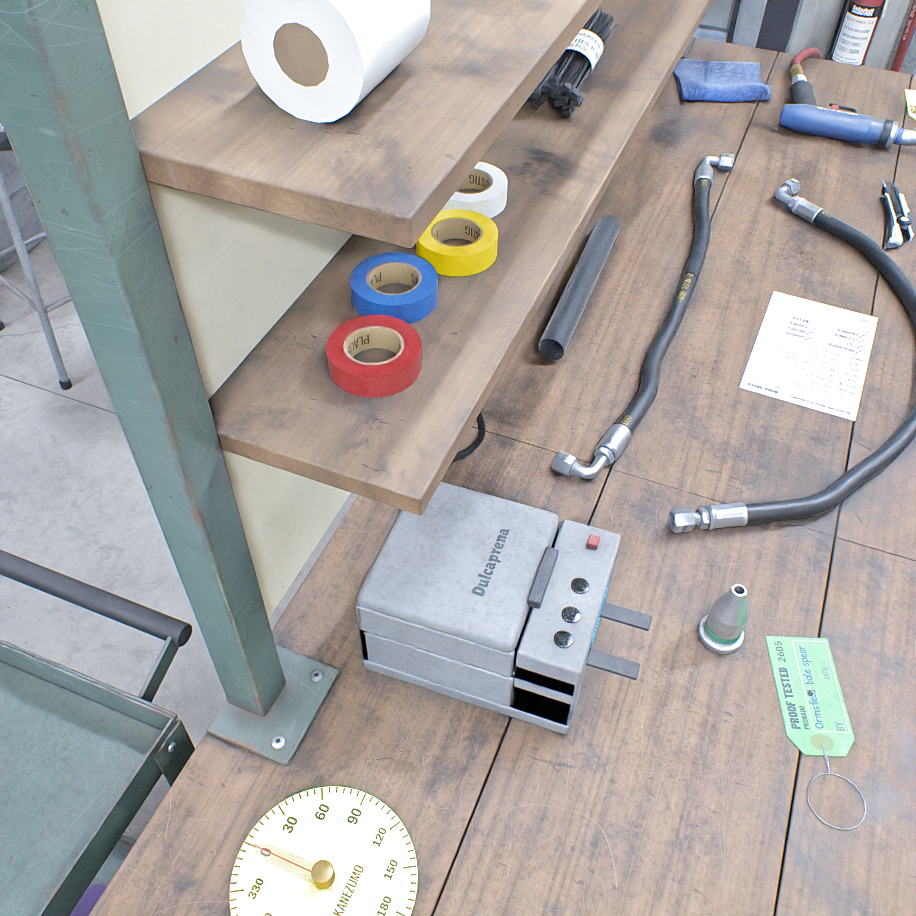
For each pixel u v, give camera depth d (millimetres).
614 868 730
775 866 733
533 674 744
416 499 552
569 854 737
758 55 1761
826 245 1328
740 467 1028
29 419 2322
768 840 747
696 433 1063
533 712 792
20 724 914
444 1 566
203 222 545
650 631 880
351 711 820
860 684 844
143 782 852
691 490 1003
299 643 867
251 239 601
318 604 897
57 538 2065
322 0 412
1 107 397
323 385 618
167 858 732
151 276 474
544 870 728
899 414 1089
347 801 760
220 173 428
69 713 922
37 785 872
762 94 1618
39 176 419
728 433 1064
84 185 412
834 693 836
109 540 2062
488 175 770
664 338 1146
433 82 491
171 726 872
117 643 1882
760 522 961
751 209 1391
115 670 1839
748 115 1596
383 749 795
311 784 774
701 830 751
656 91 923
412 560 780
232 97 476
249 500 710
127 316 469
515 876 725
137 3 442
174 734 876
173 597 1960
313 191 416
